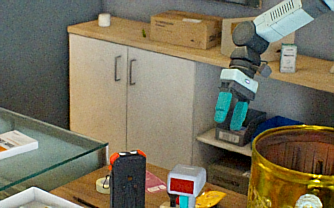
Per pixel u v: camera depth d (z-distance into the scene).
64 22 3.797
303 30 3.285
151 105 3.503
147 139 3.574
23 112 3.708
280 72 3.029
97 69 3.665
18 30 3.549
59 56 3.827
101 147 1.957
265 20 1.753
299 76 2.983
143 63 3.467
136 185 1.626
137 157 1.602
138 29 3.692
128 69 3.536
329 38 3.213
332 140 1.560
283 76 3.004
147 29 3.697
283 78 3.006
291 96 3.396
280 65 3.036
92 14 3.957
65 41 3.837
